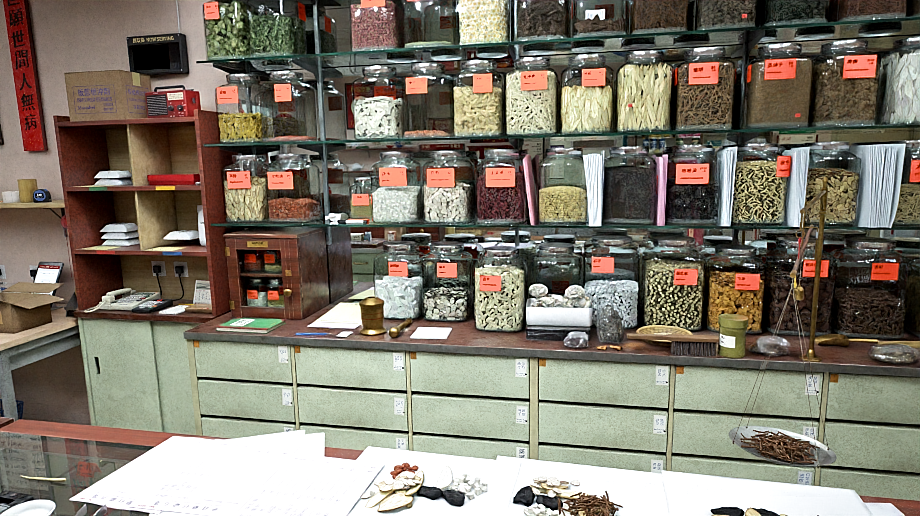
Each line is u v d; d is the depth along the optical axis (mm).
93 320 2908
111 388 2955
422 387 2327
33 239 3261
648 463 2185
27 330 2760
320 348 2394
